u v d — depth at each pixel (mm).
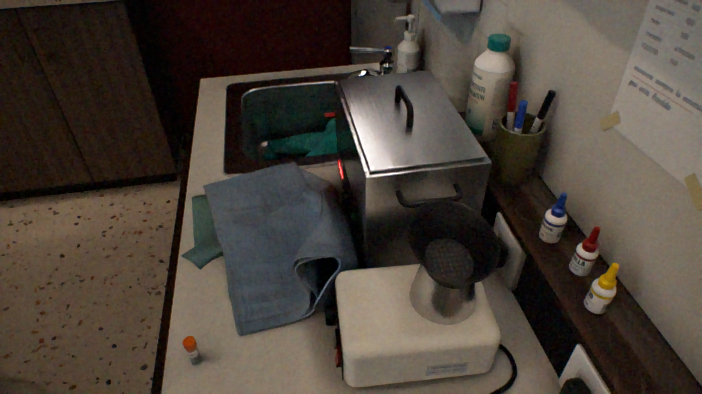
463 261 552
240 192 896
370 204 645
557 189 708
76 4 1739
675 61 471
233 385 612
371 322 571
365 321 572
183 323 684
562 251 633
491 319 574
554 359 619
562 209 614
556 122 689
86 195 2298
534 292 650
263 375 622
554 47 671
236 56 2309
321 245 678
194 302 711
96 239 2074
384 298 598
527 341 656
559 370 610
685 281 494
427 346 554
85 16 1766
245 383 614
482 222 554
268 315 688
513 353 643
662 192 510
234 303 705
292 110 1258
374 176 616
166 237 2079
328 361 637
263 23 2233
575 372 557
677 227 496
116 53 1870
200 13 2155
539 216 684
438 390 605
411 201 622
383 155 641
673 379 496
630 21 524
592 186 625
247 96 1196
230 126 1070
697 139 457
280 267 754
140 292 1855
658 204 517
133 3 1878
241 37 2256
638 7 511
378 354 550
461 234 572
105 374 1598
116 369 1611
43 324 1749
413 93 768
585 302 563
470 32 944
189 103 2419
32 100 1928
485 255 533
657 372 502
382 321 572
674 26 467
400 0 1337
